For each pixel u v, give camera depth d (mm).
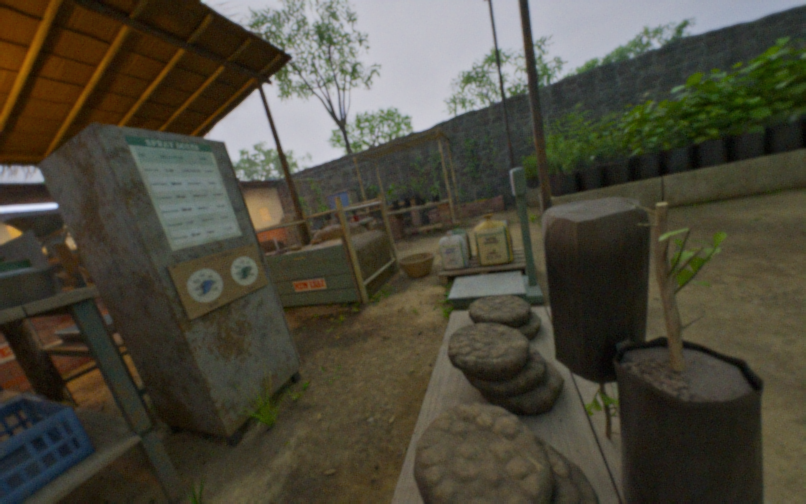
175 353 1034
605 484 312
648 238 238
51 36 2022
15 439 687
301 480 881
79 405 1746
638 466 241
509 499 240
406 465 390
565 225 253
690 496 212
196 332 1010
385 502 758
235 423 1095
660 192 3103
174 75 2805
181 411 1155
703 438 196
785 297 1193
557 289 290
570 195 3427
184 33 2400
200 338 1020
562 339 311
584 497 279
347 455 932
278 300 1384
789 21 4595
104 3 1947
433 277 2656
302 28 9810
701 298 1326
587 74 5725
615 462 331
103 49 2264
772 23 4664
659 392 206
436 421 340
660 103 3431
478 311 667
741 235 1935
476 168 6997
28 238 1232
